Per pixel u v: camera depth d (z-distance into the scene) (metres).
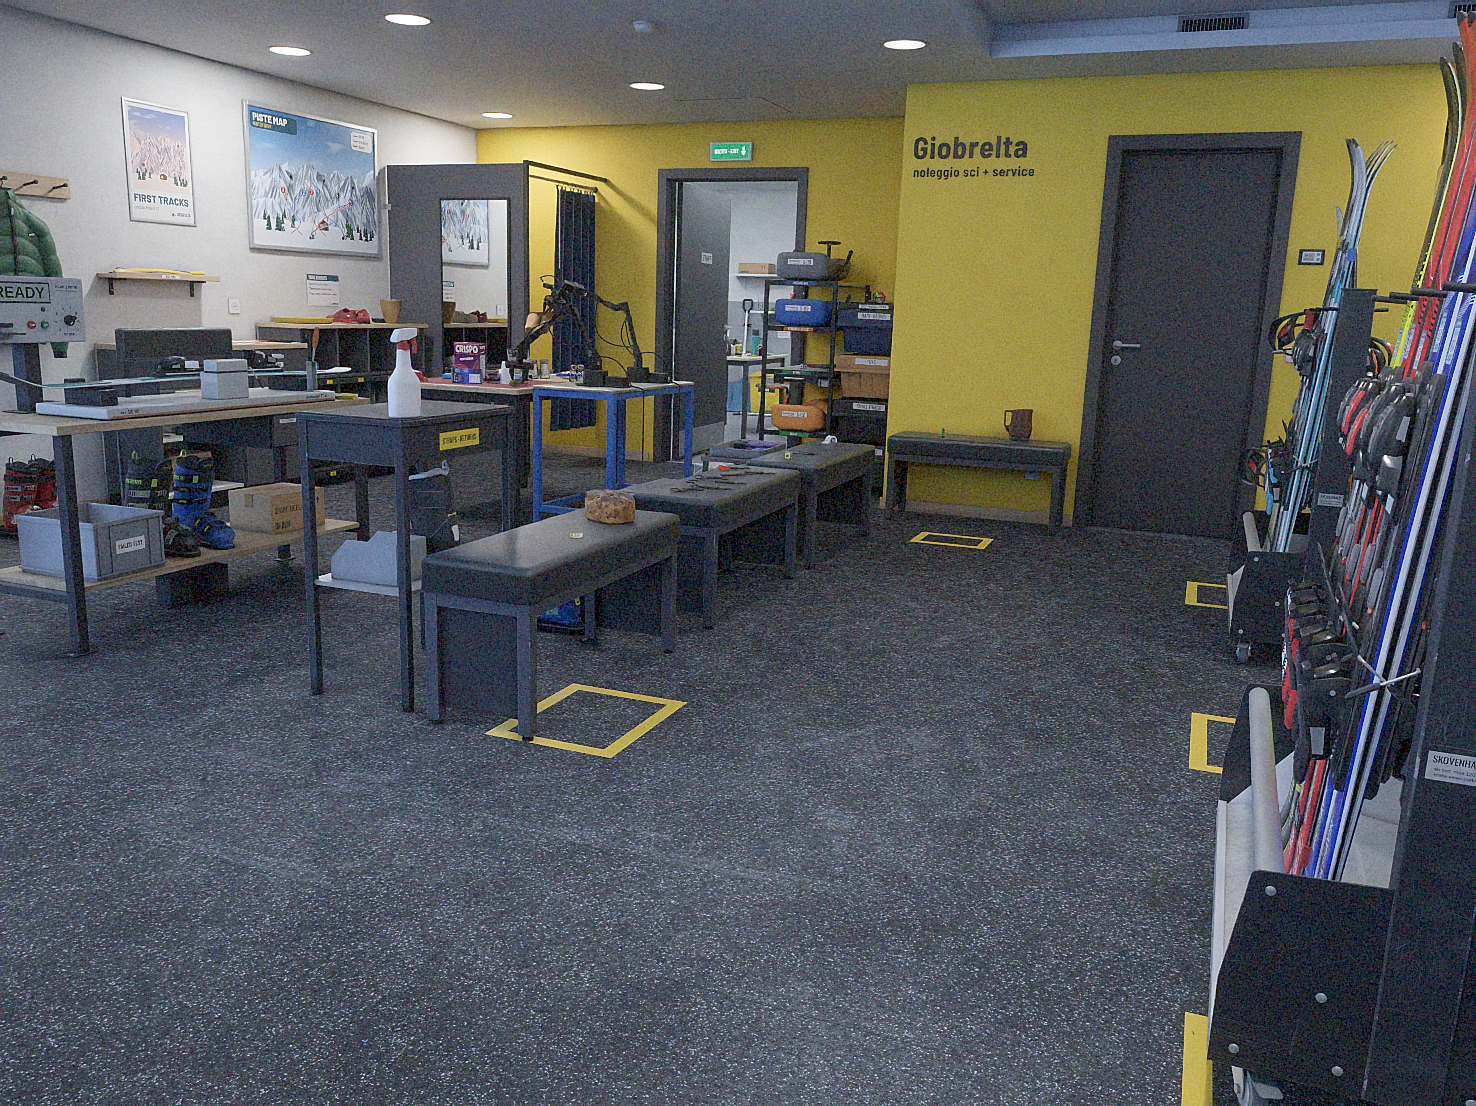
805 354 8.376
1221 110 6.121
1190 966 2.211
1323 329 4.093
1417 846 1.607
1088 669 4.053
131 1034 1.907
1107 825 2.813
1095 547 6.207
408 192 8.073
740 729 3.370
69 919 2.246
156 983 2.049
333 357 7.340
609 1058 1.886
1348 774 1.729
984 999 2.082
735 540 5.329
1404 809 1.633
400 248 8.181
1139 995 2.110
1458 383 1.616
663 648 4.074
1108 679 3.948
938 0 4.882
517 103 7.806
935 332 6.890
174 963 2.111
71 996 2.004
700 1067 1.871
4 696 3.442
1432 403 1.604
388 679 3.706
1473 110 1.890
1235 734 2.614
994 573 5.505
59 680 3.596
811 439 8.476
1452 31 5.196
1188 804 2.950
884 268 8.051
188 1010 1.975
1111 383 6.671
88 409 3.867
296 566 5.187
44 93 5.741
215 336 4.582
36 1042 1.879
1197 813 2.898
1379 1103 1.690
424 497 3.538
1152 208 6.425
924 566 5.607
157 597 4.471
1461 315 1.599
